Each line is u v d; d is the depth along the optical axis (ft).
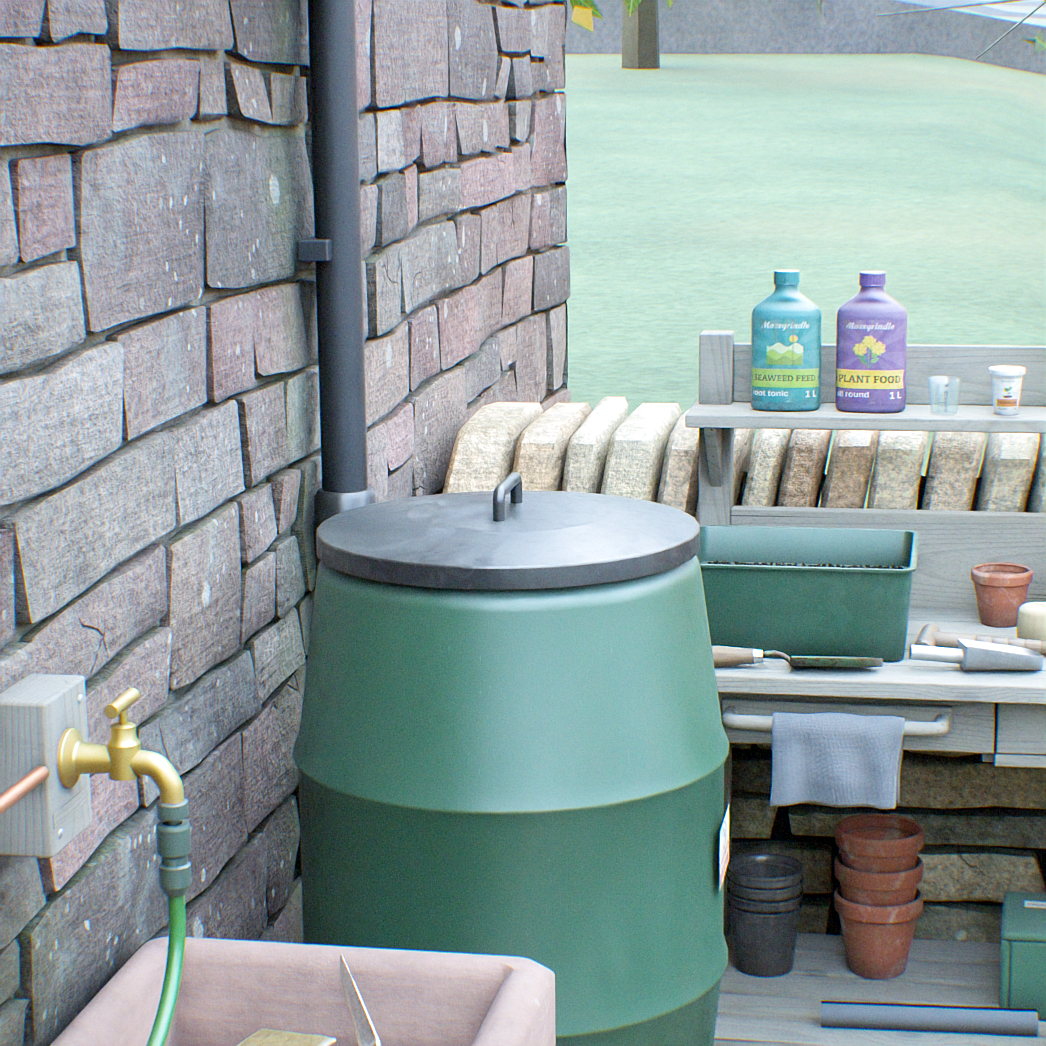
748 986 12.876
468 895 9.390
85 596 8.530
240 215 10.182
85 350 8.467
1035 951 12.292
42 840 7.618
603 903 9.464
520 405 14.270
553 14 17.839
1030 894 12.851
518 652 9.264
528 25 16.582
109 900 8.733
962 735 11.741
